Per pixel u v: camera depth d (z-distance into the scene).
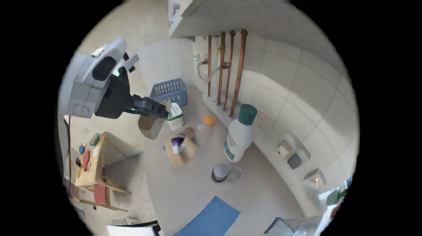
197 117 0.635
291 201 0.229
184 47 0.692
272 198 0.270
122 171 1.104
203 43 0.539
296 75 0.165
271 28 0.083
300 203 0.194
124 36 0.287
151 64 0.672
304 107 0.181
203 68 0.720
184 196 0.306
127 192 0.803
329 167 0.092
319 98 0.117
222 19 0.107
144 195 0.921
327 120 0.105
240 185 0.334
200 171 0.383
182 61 0.802
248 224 0.211
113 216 0.481
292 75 0.178
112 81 0.071
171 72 0.840
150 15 0.249
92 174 0.358
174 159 0.389
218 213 0.257
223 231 0.200
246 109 0.245
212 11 0.071
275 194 0.280
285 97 0.241
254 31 0.145
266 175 0.351
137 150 1.332
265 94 0.321
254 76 0.331
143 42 0.461
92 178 0.331
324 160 0.120
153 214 0.756
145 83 0.777
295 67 0.153
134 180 1.046
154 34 0.452
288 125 0.264
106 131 0.800
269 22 0.061
